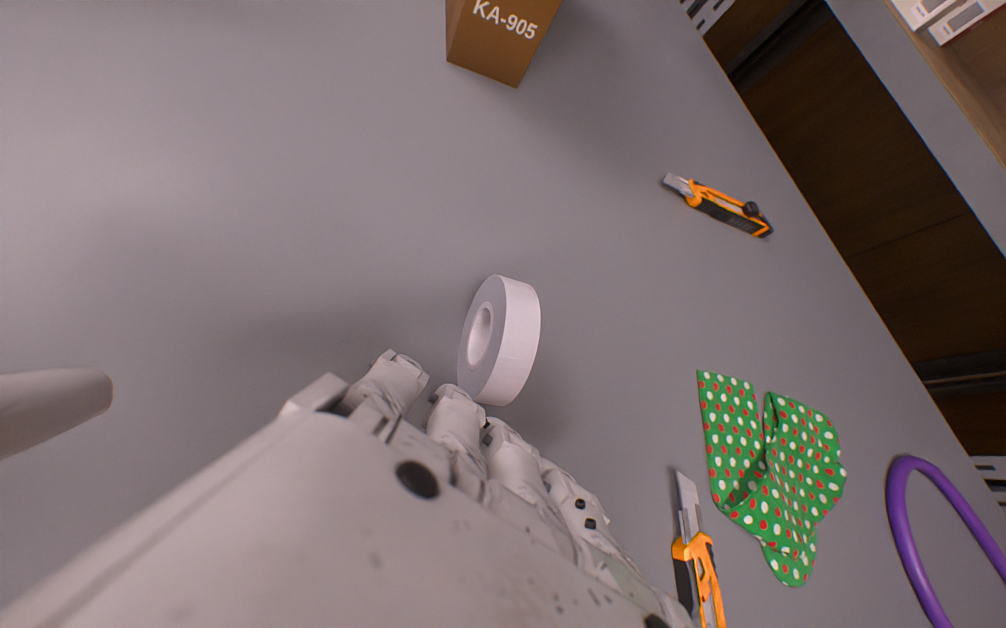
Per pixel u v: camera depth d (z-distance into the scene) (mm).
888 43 496
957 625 366
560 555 51
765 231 442
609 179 362
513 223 289
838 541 330
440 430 79
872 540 352
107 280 170
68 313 161
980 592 404
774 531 278
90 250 171
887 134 818
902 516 366
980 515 463
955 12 583
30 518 138
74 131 184
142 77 206
